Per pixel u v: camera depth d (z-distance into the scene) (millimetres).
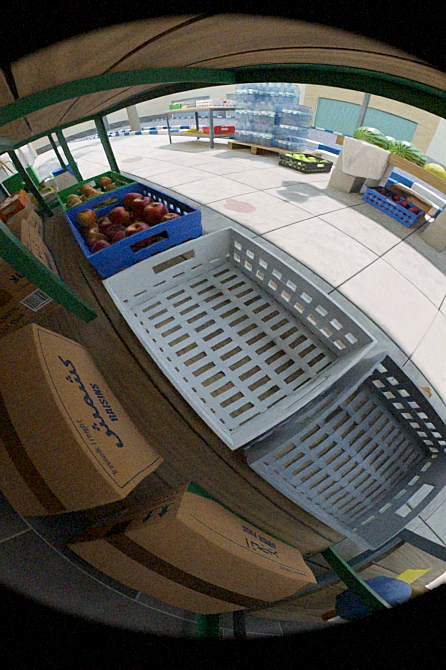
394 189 1008
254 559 124
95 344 453
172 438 361
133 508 248
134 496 293
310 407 329
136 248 520
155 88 166
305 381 409
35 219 620
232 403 388
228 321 467
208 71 80
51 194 812
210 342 446
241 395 400
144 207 559
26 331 262
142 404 393
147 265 401
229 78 101
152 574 91
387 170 1000
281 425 344
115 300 348
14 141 229
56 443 182
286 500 288
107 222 607
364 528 186
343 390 291
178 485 312
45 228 721
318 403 320
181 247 409
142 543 134
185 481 317
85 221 556
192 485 295
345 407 373
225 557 123
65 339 353
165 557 120
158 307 487
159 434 365
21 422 190
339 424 362
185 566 110
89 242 561
